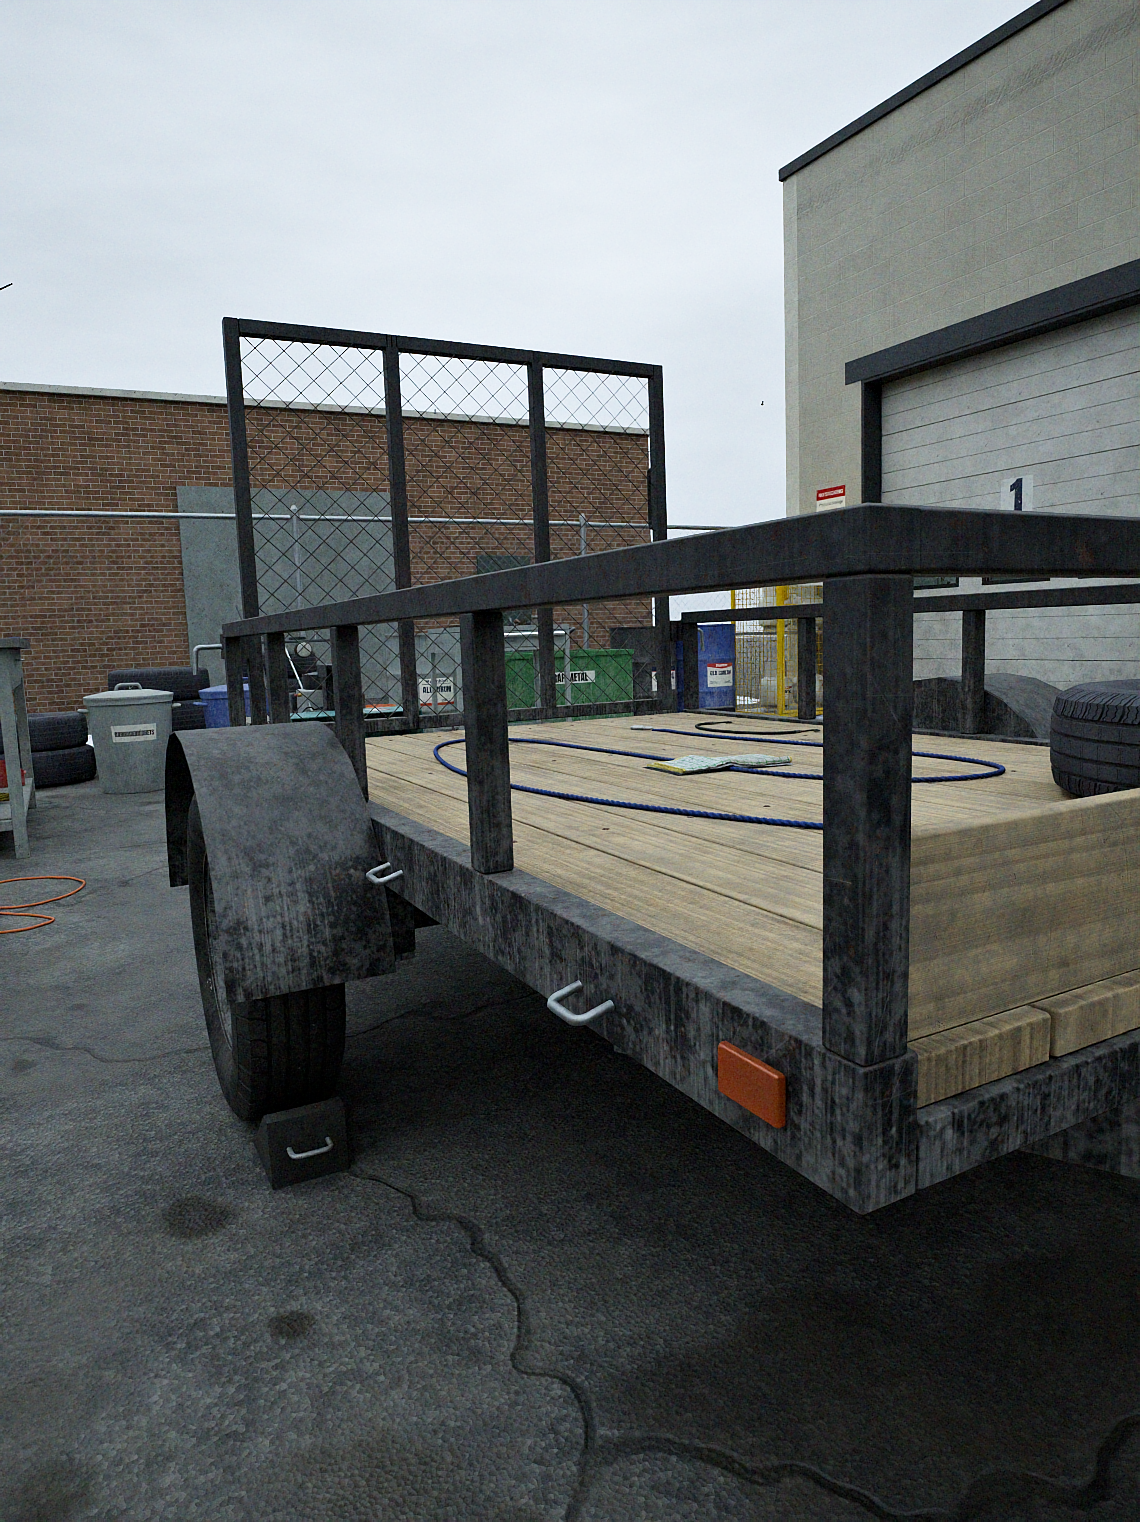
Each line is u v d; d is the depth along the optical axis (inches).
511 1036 79.99
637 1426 39.79
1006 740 88.92
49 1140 64.92
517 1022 82.87
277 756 61.34
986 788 64.68
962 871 24.84
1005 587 311.51
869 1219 53.38
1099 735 54.90
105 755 221.18
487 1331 45.71
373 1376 43.03
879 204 330.38
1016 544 23.98
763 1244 51.57
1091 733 55.54
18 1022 86.09
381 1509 36.20
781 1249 51.08
